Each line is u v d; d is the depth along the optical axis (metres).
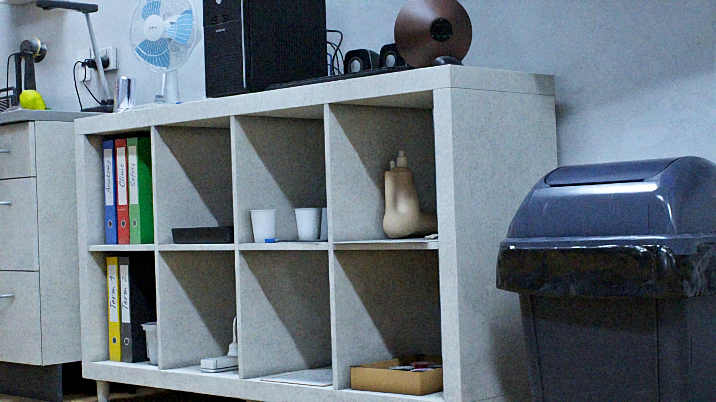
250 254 3.137
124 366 3.472
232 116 3.117
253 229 3.103
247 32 3.105
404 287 3.039
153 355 3.596
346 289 2.891
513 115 2.751
